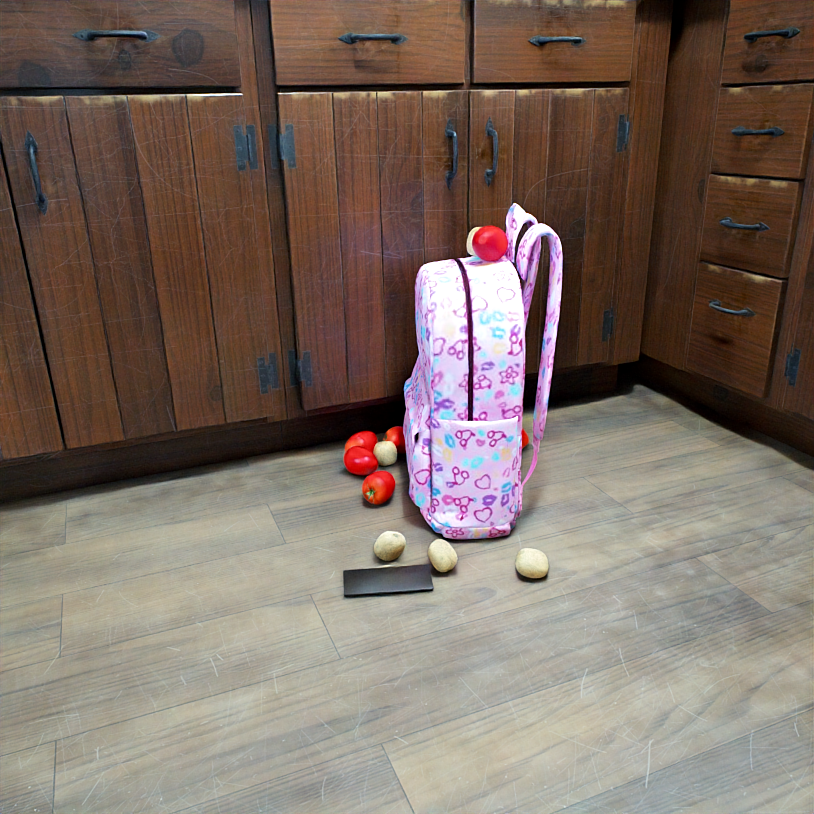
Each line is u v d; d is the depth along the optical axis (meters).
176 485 1.434
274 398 1.441
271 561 1.182
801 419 1.405
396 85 1.327
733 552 1.176
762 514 1.282
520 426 1.172
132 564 1.183
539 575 1.108
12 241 1.167
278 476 1.459
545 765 0.803
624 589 1.092
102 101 1.149
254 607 1.072
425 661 0.959
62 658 0.980
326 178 1.317
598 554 1.179
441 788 0.779
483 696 0.899
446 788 0.779
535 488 1.389
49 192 1.163
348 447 1.492
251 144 1.268
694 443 1.558
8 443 1.266
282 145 1.267
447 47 1.320
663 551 1.183
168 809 0.763
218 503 1.363
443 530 1.217
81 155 1.163
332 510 1.329
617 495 1.357
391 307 1.449
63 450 1.323
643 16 1.462
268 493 1.395
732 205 1.451
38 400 1.261
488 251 1.172
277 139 1.273
